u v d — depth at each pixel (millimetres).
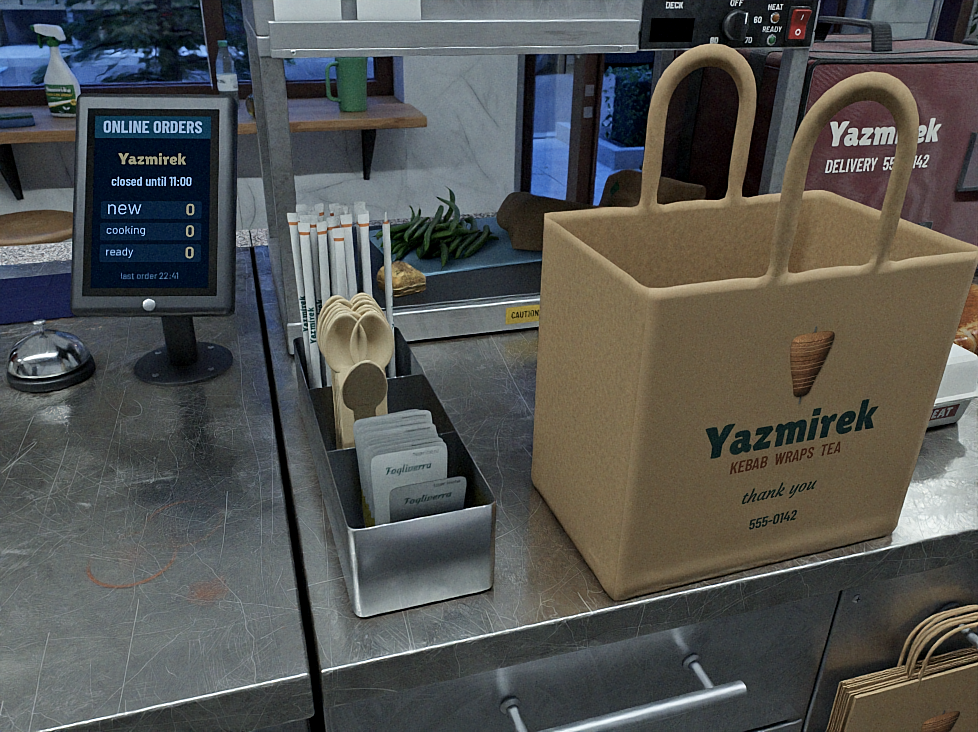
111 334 971
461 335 985
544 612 572
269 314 1032
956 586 712
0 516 658
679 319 489
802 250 705
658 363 497
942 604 718
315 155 2902
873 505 631
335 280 715
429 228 1094
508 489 703
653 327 485
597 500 582
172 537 638
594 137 2641
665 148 1346
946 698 736
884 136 1057
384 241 726
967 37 2873
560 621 566
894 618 706
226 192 801
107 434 772
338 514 571
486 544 568
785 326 519
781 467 577
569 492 630
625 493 539
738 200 660
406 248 1099
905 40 1284
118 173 796
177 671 520
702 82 1221
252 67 1066
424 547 551
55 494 686
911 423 602
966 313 938
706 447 544
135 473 715
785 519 603
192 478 710
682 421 526
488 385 872
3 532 640
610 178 1194
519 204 1125
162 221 794
